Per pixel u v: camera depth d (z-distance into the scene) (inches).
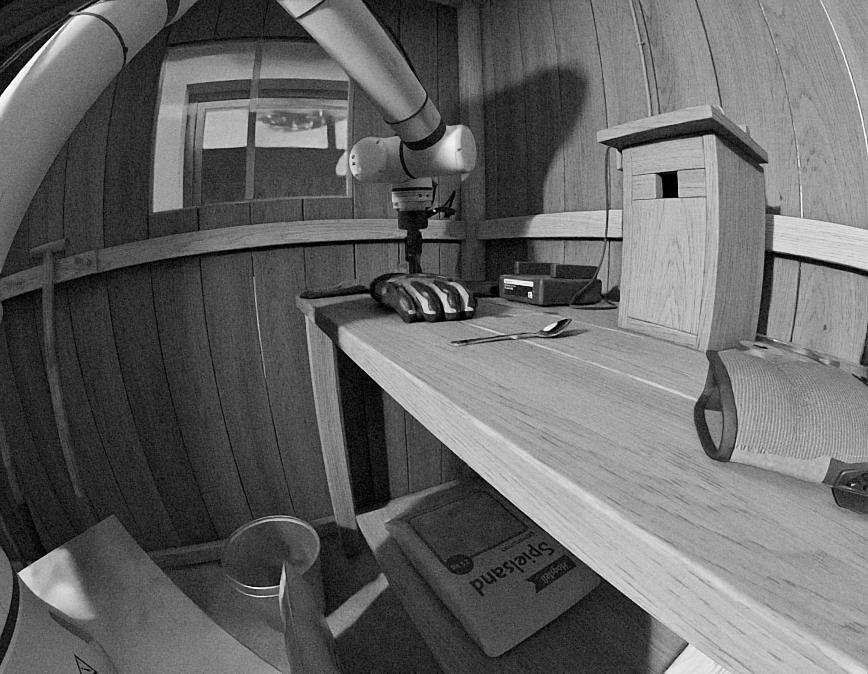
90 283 25.98
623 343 13.85
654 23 16.95
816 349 14.64
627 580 4.18
